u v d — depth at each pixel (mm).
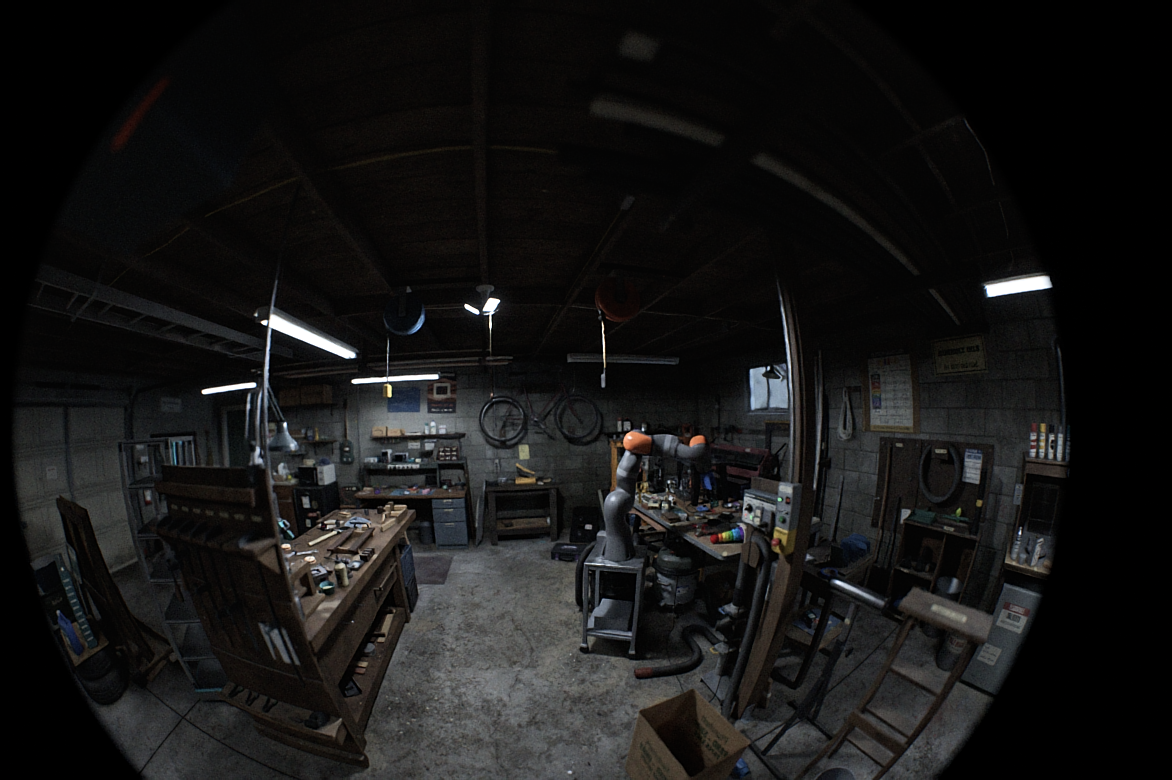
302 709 841
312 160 679
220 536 747
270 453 4218
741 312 2555
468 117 717
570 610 2622
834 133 274
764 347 3480
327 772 729
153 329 1010
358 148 749
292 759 709
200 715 595
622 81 341
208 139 167
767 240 1057
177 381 2111
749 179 561
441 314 2855
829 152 337
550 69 532
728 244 1323
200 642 937
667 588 2370
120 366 1556
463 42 405
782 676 1311
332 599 1213
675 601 2344
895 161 379
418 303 1825
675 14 265
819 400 2601
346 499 4187
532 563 3662
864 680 889
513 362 4713
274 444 1167
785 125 289
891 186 310
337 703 955
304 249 1326
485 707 1477
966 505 851
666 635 2101
